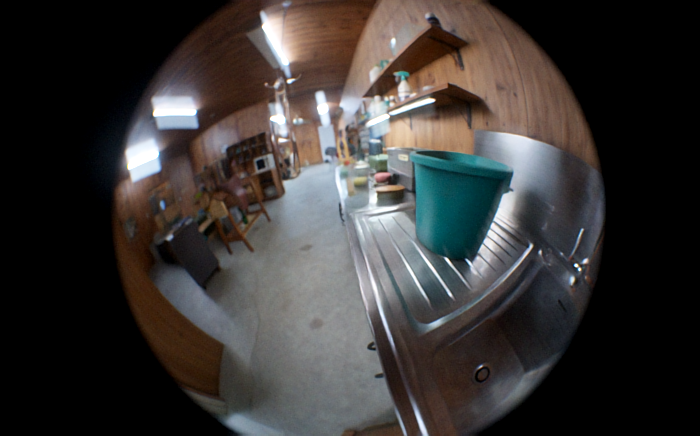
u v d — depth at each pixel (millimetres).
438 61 412
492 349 180
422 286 224
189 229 910
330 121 7942
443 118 616
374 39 822
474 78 295
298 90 2811
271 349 643
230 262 1501
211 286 1068
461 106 458
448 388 138
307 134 8040
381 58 924
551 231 160
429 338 137
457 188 194
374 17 529
